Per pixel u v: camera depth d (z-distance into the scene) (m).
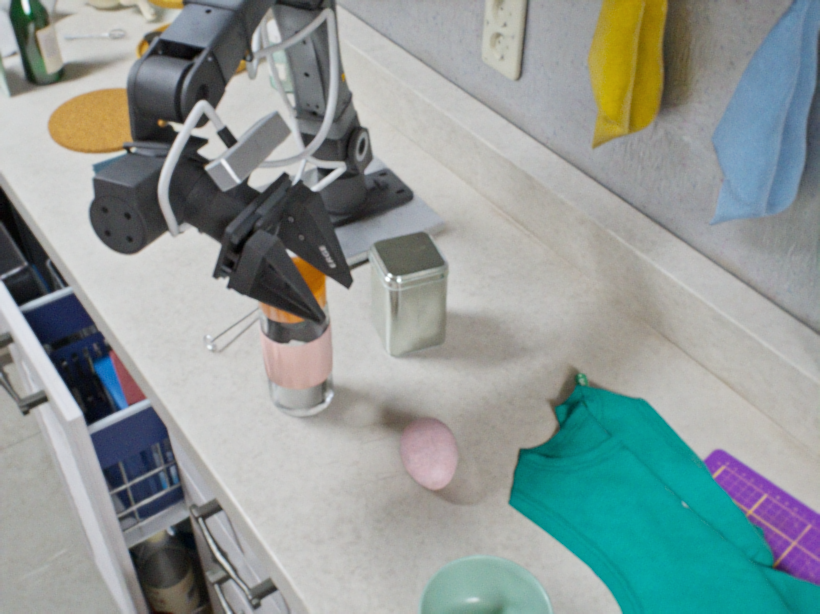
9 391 1.211
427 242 1.098
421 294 1.079
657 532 0.936
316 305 0.888
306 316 0.899
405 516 0.971
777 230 1.033
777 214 1.024
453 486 0.998
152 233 0.827
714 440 1.046
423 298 1.084
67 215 1.329
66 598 1.820
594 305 1.204
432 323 1.116
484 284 1.231
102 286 1.222
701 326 1.100
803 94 0.912
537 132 1.308
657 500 0.964
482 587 0.850
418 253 1.084
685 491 0.986
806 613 0.885
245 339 1.154
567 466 1.012
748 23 0.959
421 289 1.074
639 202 1.195
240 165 0.814
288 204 0.903
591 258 1.218
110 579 1.588
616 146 1.189
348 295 1.214
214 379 1.106
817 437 1.019
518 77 1.290
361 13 1.564
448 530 0.959
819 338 1.035
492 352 1.142
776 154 0.923
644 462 1.020
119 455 1.247
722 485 0.999
